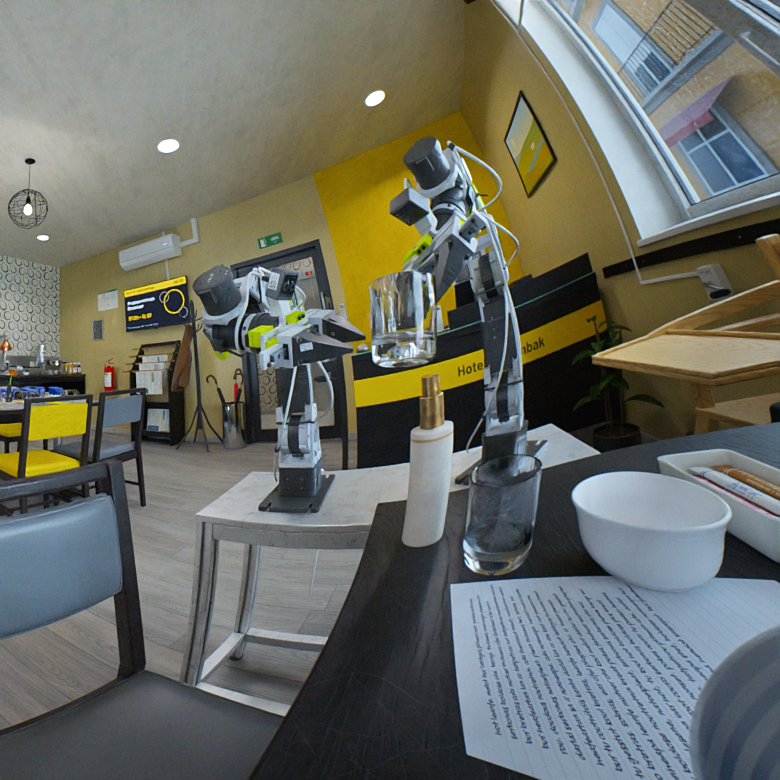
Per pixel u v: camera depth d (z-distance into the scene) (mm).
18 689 393
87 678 447
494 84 1190
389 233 2588
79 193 3883
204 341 3970
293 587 700
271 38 1875
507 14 680
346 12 1566
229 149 3053
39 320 5934
